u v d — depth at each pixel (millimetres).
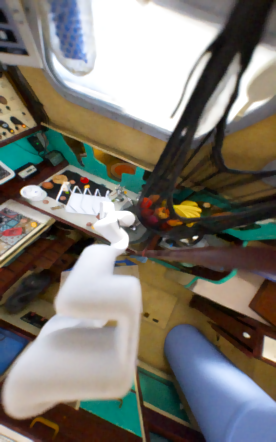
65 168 877
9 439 443
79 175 862
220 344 1302
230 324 957
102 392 158
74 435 487
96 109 445
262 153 360
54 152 780
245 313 974
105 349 185
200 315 1383
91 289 198
